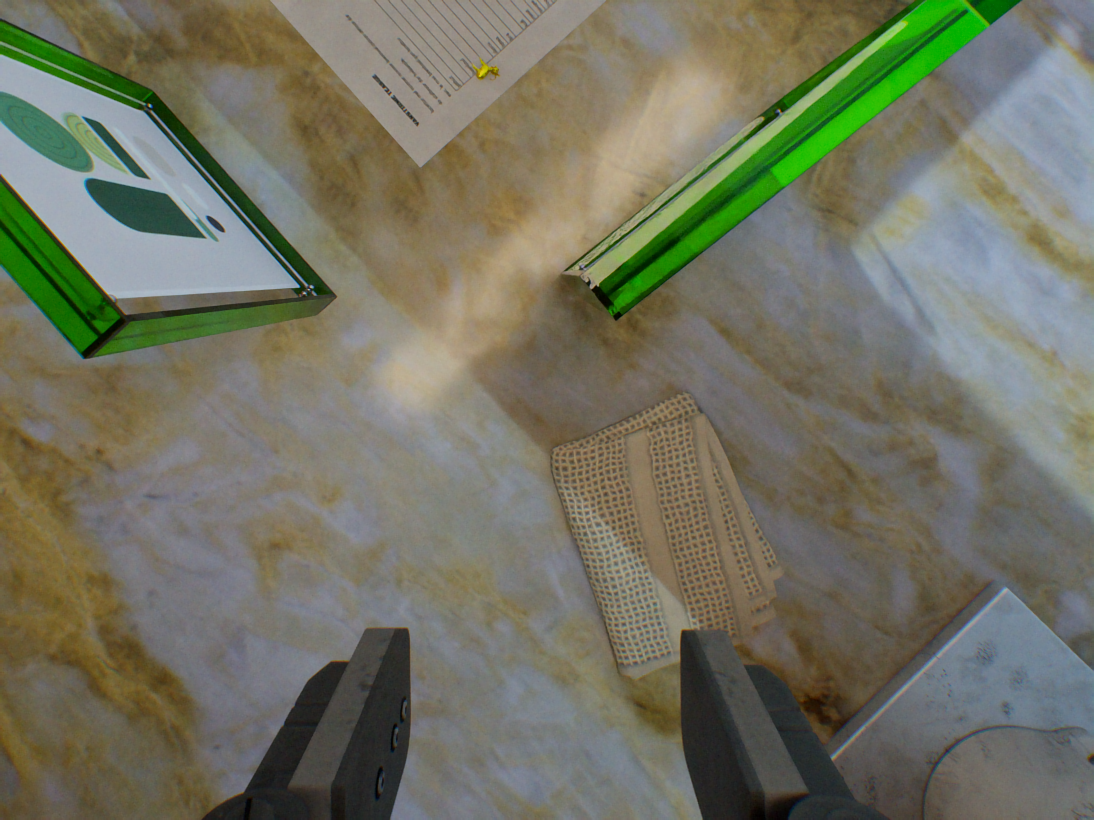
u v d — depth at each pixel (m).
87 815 0.596
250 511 0.591
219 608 0.592
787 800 0.074
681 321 0.579
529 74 0.581
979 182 0.571
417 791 0.588
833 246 0.574
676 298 0.579
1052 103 0.568
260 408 0.590
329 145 0.587
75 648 0.596
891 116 0.572
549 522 0.583
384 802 0.094
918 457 0.573
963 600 0.573
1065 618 0.571
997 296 0.571
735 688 0.092
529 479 0.583
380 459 0.587
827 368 0.575
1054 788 0.503
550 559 0.583
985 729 0.556
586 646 0.583
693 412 0.568
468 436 0.585
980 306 0.571
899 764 0.559
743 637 0.569
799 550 0.577
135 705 0.595
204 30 0.589
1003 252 0.570
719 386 0.578
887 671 0.575
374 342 0.586
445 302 0.584
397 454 0.586
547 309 0.582
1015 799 0.504
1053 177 0.569
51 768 0.597
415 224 0.585
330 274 0.587
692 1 0.577
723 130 0.577
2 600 0.598
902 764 0.558
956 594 0.573
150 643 0.594
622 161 0.579
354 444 0.588
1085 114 0.568
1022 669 0.555
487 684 0.585
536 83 0.581
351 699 0.091
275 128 0.588
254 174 0.589
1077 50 0.568
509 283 0.583
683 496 0.560
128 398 0.593
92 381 0.594
